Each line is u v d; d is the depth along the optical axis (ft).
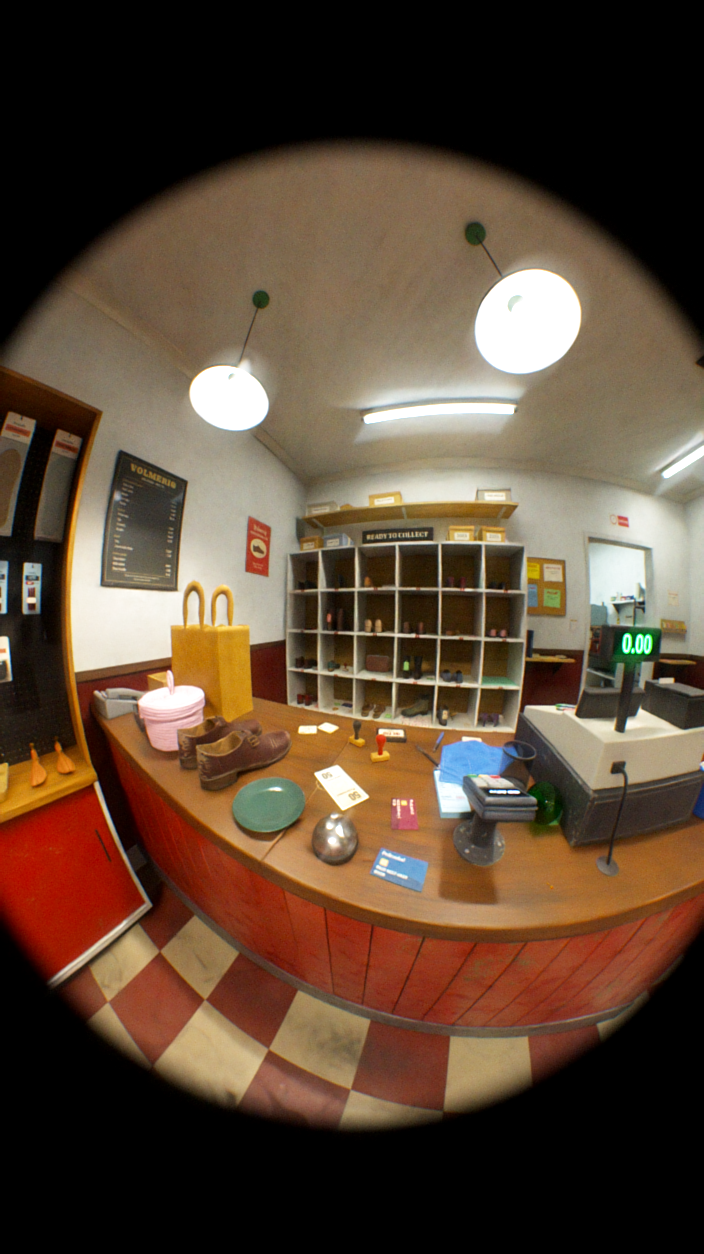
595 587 9.592
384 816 1.287
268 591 6.392
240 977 1.319
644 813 0.573
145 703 1.564
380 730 2.404
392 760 1.929
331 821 1.062
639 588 5.935
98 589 2.204
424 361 3.130
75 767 1.402
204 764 1.322
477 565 5.873
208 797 1.271
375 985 0.900
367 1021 1.011
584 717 1.020
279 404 4.299
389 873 0.883
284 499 6.758
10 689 0.960
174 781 1.324
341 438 5.716
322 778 1.660
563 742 1.134
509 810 0.720
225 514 4.591
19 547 1.012
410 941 0.789
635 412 2.061
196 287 1.334
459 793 1.371
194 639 2.455
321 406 4.495
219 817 1.128
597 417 2.820
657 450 2.443
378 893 0.782
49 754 1.331
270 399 4.103
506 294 0.857
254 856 0.923
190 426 3.231
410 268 1.473
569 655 5.474
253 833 1.071
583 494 4.905
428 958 0.755
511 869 0.774
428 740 2.256
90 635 2.116
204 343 2.336
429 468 6.600
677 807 0.461
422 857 0.964
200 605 2.396
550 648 5.700
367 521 7.358
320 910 0.963
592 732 0.863
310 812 1.303
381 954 0.857
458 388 3.621
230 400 2.231
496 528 5.112
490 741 2.109
